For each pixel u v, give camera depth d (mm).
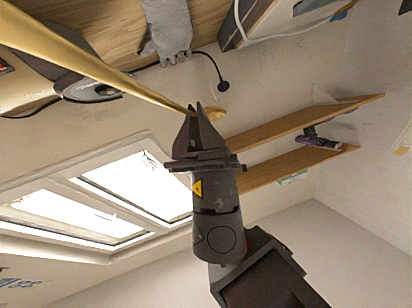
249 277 97
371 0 346
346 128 587
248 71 410
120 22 174
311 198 1169
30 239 713
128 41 215
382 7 338
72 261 811
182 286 900
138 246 1020
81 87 168
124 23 178
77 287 1061
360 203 763
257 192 872
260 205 1001
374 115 478
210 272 108
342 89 515
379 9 344
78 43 154
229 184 116
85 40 165
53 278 878
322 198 1058
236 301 88
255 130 503
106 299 990
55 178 522
